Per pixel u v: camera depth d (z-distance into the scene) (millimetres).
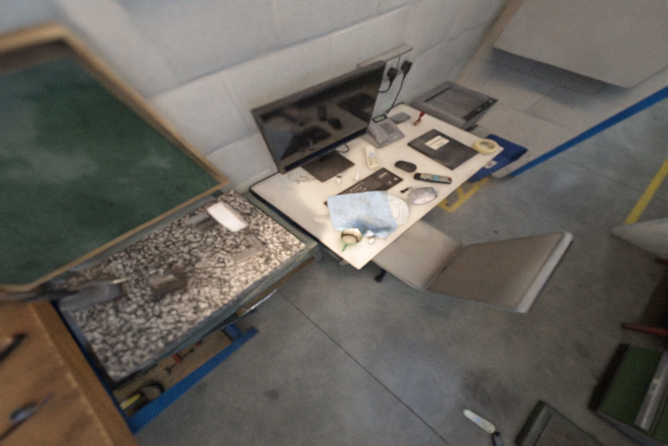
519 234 1531
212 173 558
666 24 715
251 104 547
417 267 961
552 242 599
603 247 1489
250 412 1058
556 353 1187
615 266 1425
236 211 614
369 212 760
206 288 512
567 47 889
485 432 1030
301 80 587
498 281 611
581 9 796
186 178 515
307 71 575
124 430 413
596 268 1418
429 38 812
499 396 1095
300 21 458
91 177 386
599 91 1026
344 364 1155
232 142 610
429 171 876
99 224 463
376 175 847
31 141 304
